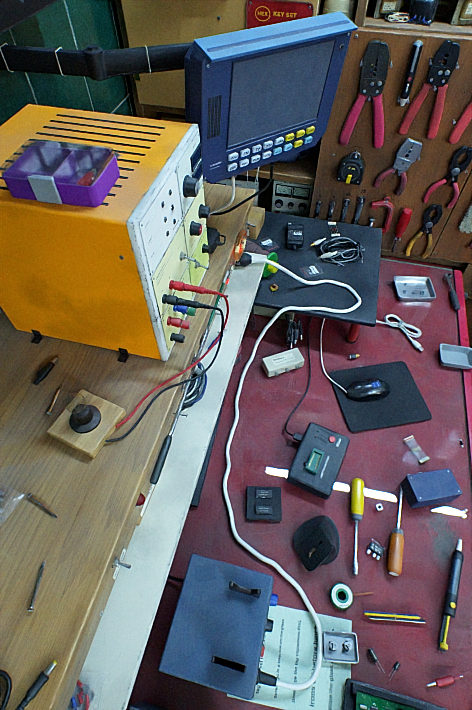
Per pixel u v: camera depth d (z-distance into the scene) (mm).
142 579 598
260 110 625
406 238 1296
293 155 1247
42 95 852
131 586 593
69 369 631
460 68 927
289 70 606
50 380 619
